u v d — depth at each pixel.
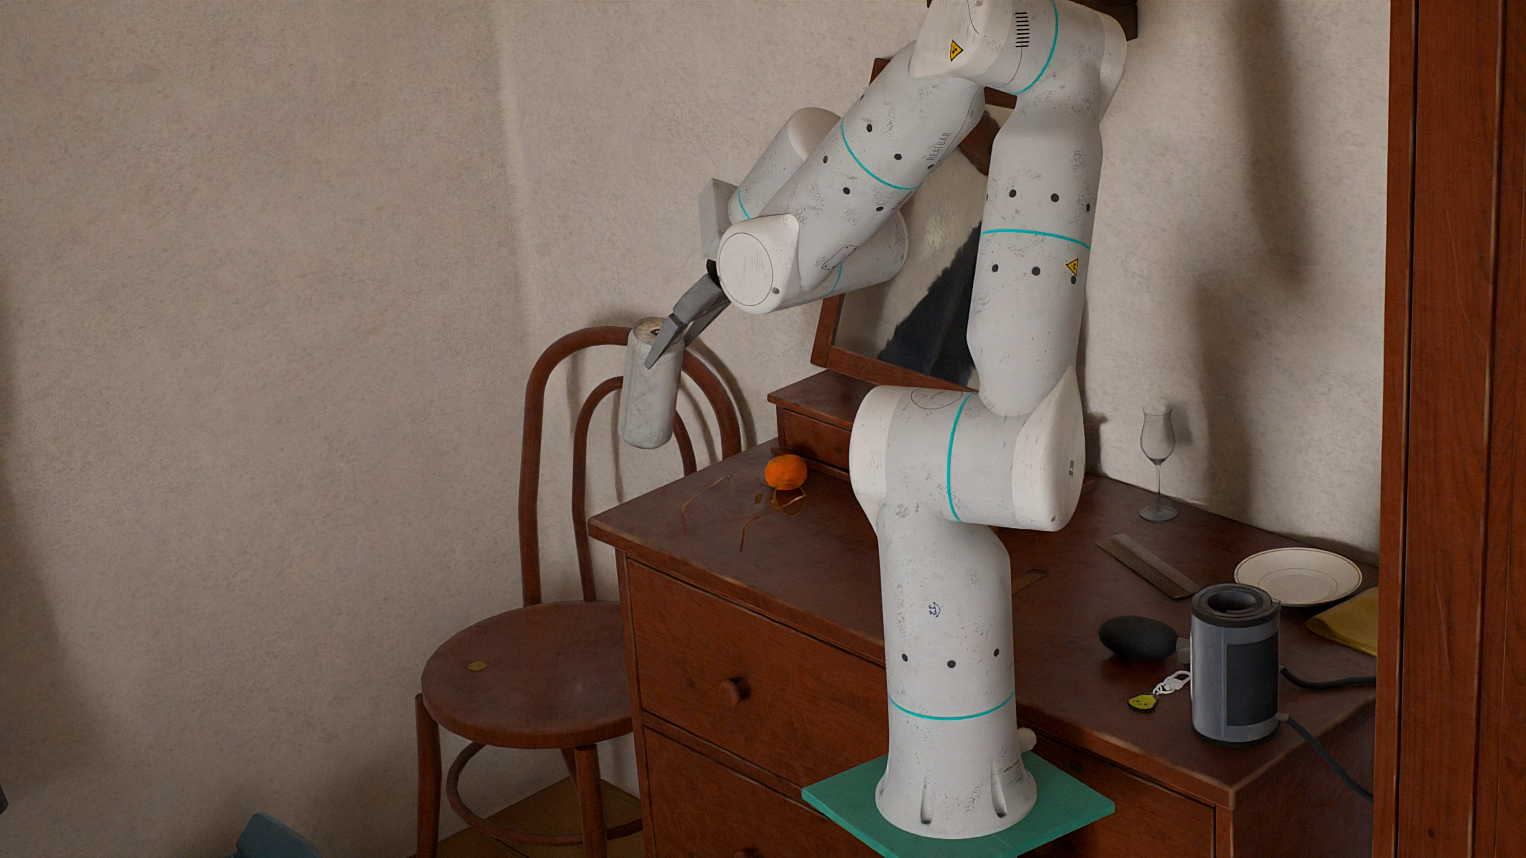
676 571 3.007
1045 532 2.985
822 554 2.973
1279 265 2.824
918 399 2.325
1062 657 2.693
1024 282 2.295
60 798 3.571
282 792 3.840
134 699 3.619
